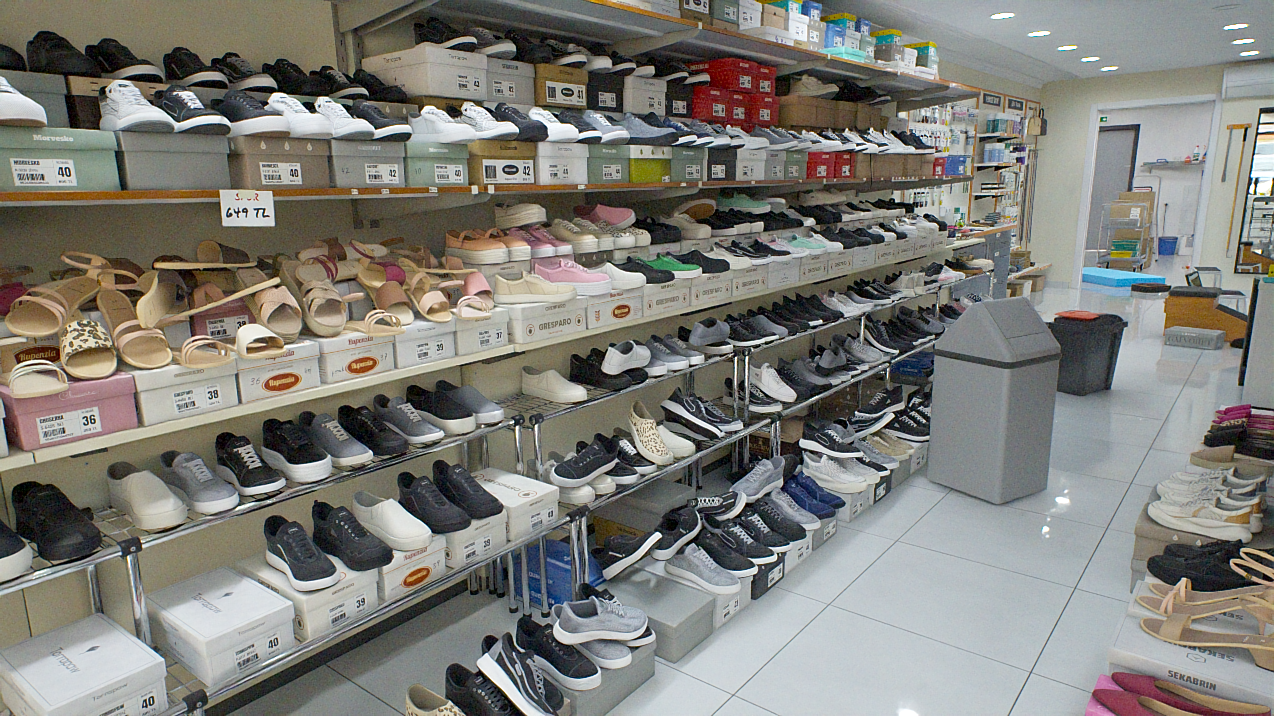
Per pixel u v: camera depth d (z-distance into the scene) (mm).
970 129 7713
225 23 2357
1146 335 6861
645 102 3268
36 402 1512
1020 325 3366
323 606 1777
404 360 2139
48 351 1684
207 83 1983
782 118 4307
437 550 2012
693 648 2399
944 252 6097
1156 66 8511
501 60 2692
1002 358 3261
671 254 3153
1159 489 2803
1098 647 2379
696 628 2399
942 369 3520
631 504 2931
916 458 3804
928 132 6841
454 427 2271
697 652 2384
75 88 1774
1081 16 5635
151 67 1866
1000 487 3363
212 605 1720
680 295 3050
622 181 2922
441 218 3032
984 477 3408
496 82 2691
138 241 2246
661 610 2383
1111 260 11781
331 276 2060
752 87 3879
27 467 1729
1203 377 5435
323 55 2597
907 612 2581
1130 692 1668
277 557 1861
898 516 3311
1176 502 2662
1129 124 13666
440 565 2032
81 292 1727
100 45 1936
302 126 1896
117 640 1598
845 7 5059
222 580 1829
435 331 2201
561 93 2891
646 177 3009
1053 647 2381
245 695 2196
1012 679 2234
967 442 3458
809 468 3328
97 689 1445
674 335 3451
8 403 1506
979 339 3341
